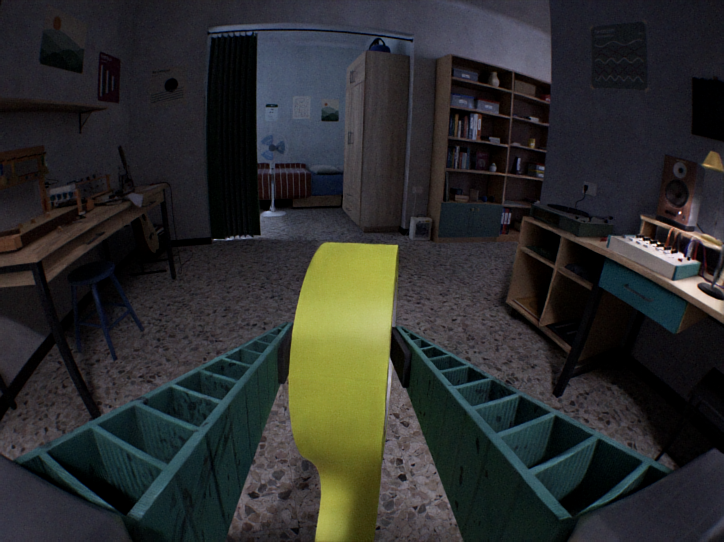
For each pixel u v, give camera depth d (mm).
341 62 4896
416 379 85
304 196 4731
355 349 98
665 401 1142
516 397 54
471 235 3490
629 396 1236
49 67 1112
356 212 3764
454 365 81
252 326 1839
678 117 969
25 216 1180
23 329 1138
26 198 1174
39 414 934
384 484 956
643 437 977
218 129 2795
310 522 810
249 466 57
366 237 3552
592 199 1691
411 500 895
